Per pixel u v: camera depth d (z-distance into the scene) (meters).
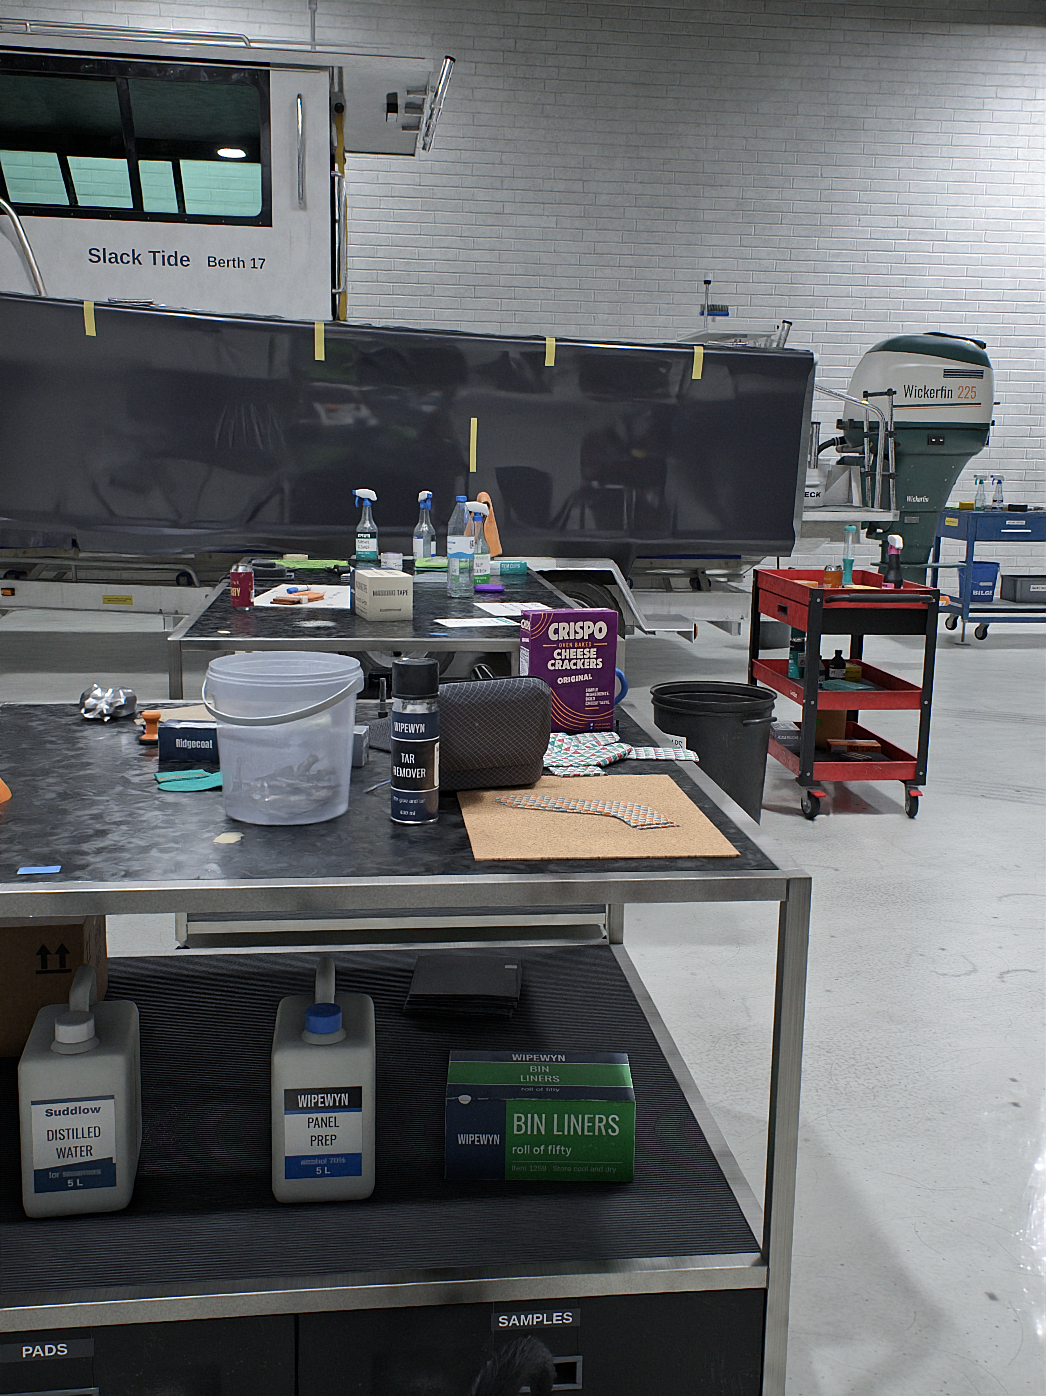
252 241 6.918
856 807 5.215
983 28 10.848
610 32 10.531
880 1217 2.457
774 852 1.755
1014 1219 2.464
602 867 1.678
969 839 4.823
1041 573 11.708
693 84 10.668
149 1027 2.404
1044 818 5.119
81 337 6.693
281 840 1.763
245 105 7.870
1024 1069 3.052
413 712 1.816
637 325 10.945
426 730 1.824
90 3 10.087
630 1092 1.938
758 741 4.668
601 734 2.417
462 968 2.581
